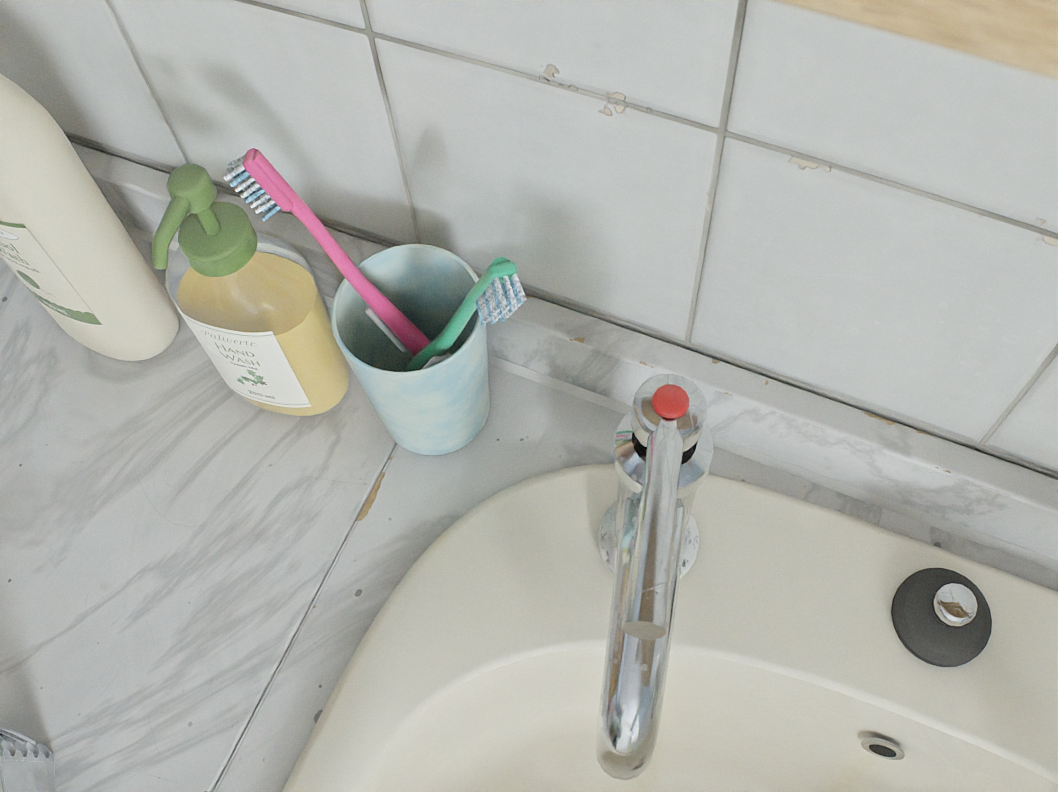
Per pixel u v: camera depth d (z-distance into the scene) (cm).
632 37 33.8
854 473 48.9
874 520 49.5
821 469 50.0
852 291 40.4
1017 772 43.7
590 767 56.9
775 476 50.9
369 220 51.8
